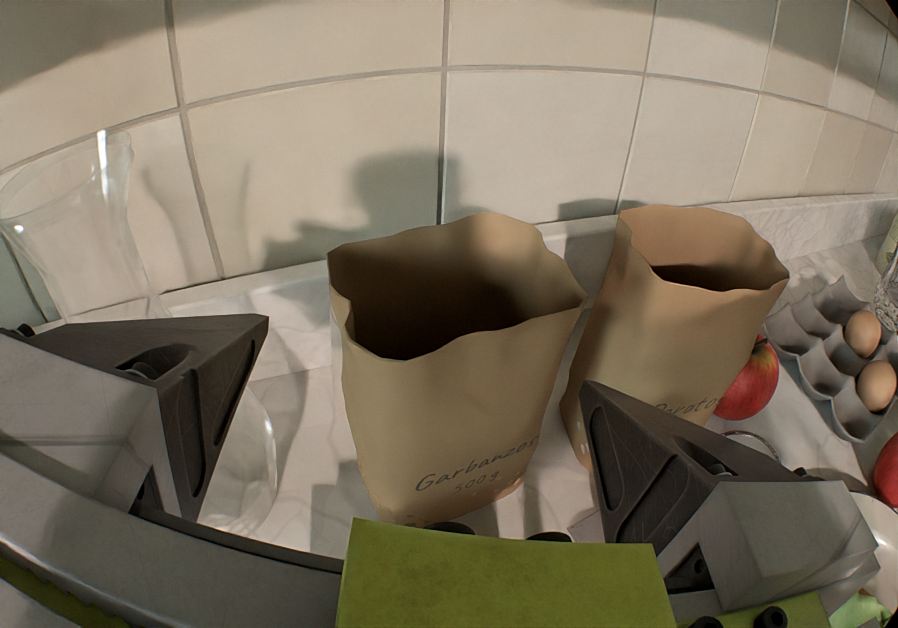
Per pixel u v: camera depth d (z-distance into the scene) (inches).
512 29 10.01
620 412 4.21
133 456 2.02
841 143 16.41
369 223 12.52
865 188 19.90
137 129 8.73
